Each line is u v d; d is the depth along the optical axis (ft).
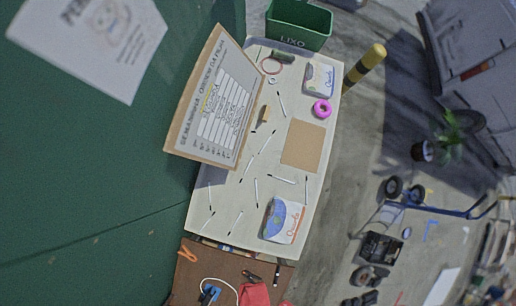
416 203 4.767
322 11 2.785
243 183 2.956
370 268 5.004
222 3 1.773
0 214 0.223
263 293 2.694
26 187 0.389
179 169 2.367
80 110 0.665
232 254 2.860
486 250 4.924
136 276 1.590
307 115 3.048
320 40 2.823
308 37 2.856
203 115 1.790
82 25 0.452
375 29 5.987
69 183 0.681
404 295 4.994
